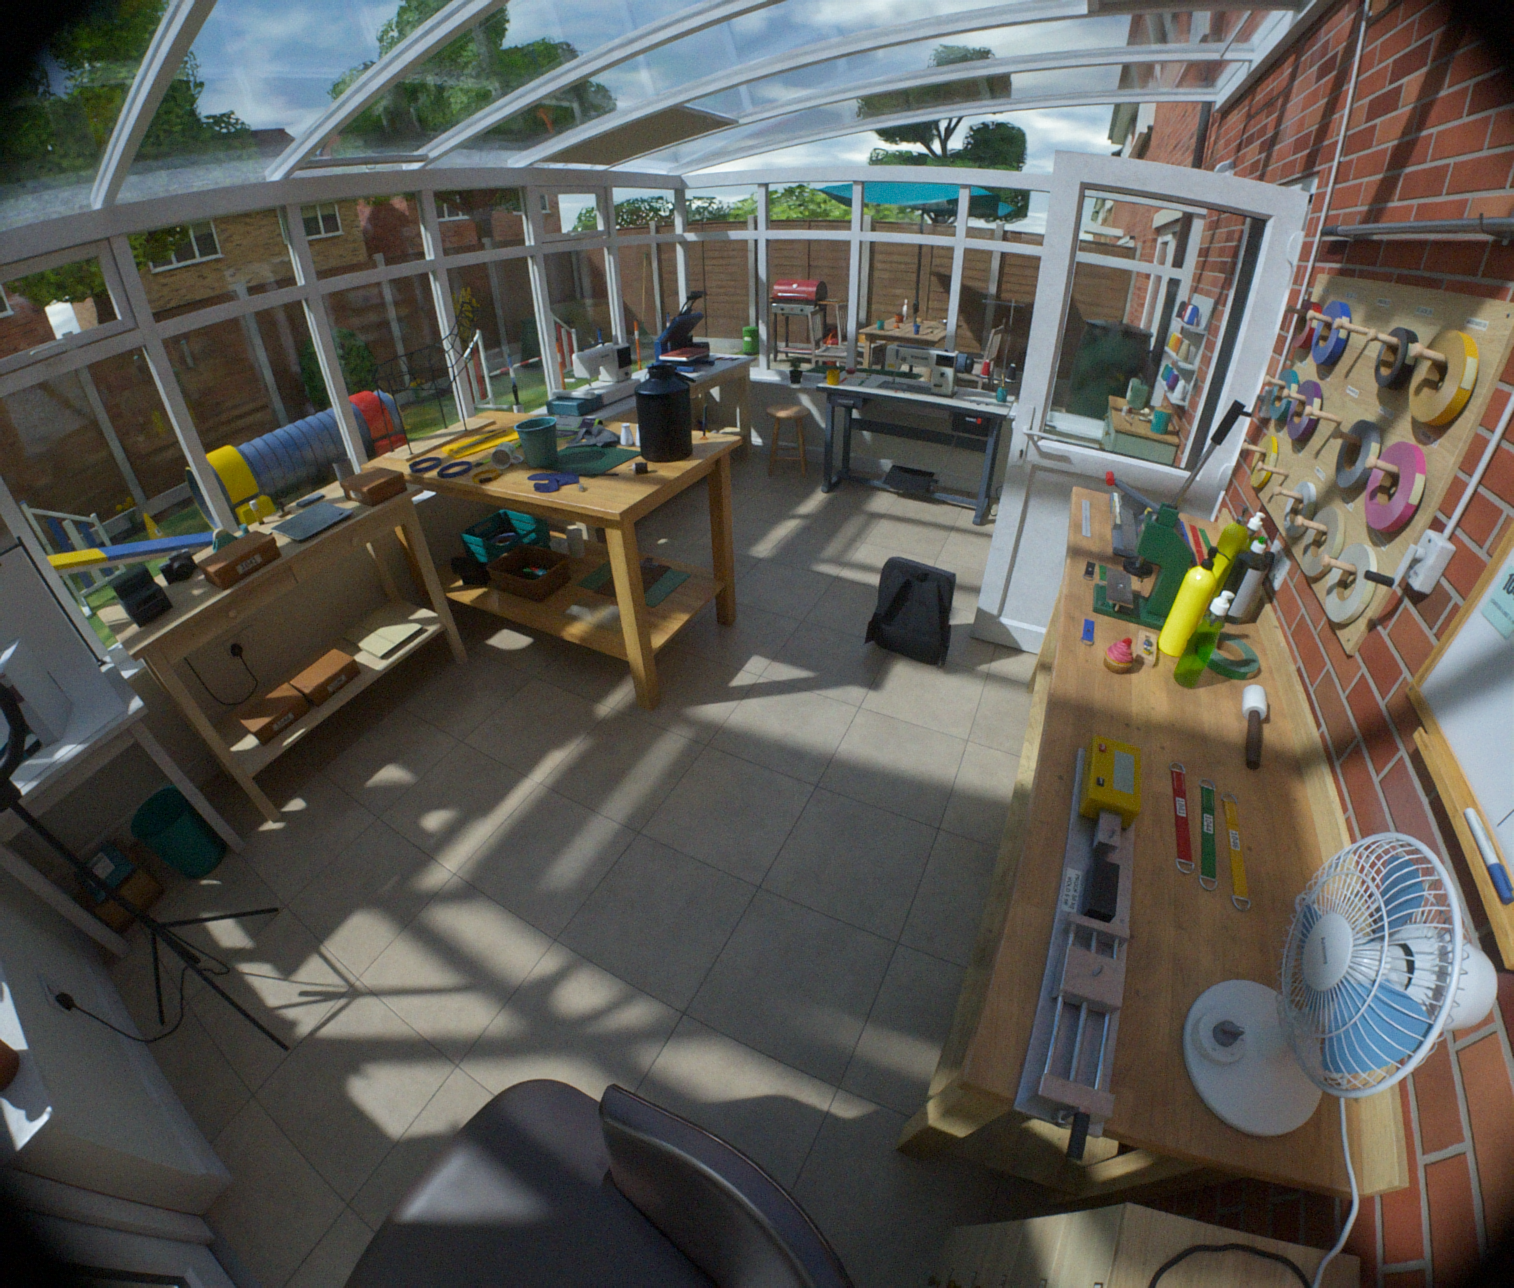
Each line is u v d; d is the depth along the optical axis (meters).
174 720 1.854
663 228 7.904
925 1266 0.958
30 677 1.156
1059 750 1.013
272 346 5.233
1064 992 0.635
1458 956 0.302
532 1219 0.754
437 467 2.233
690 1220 0.683
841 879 1.792
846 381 3.728
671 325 3.632
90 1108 0.743
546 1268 0.694
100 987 1.194
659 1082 1.309
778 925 1.671
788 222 7.161
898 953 1.589
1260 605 1.320
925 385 3.698
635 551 2.001
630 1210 0.785
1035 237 6.010
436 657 2.681
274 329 5.184
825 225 6.995
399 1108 1.191
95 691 1.389
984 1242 0.794
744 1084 1.309
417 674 2.581
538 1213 0.763
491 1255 0.699
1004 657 2.650
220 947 1.465
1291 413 1.236
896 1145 1.174
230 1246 0.840
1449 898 0.332
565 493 1.937
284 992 1.389
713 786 2.093
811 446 4.537
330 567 2.387
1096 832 0.826
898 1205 1.069
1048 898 0.785
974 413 3.289
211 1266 0.769
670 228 7.862
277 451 4.203
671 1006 1.473
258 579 1.627
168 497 4.707
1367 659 0.827
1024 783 1.823
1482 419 0.580
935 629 2.441
